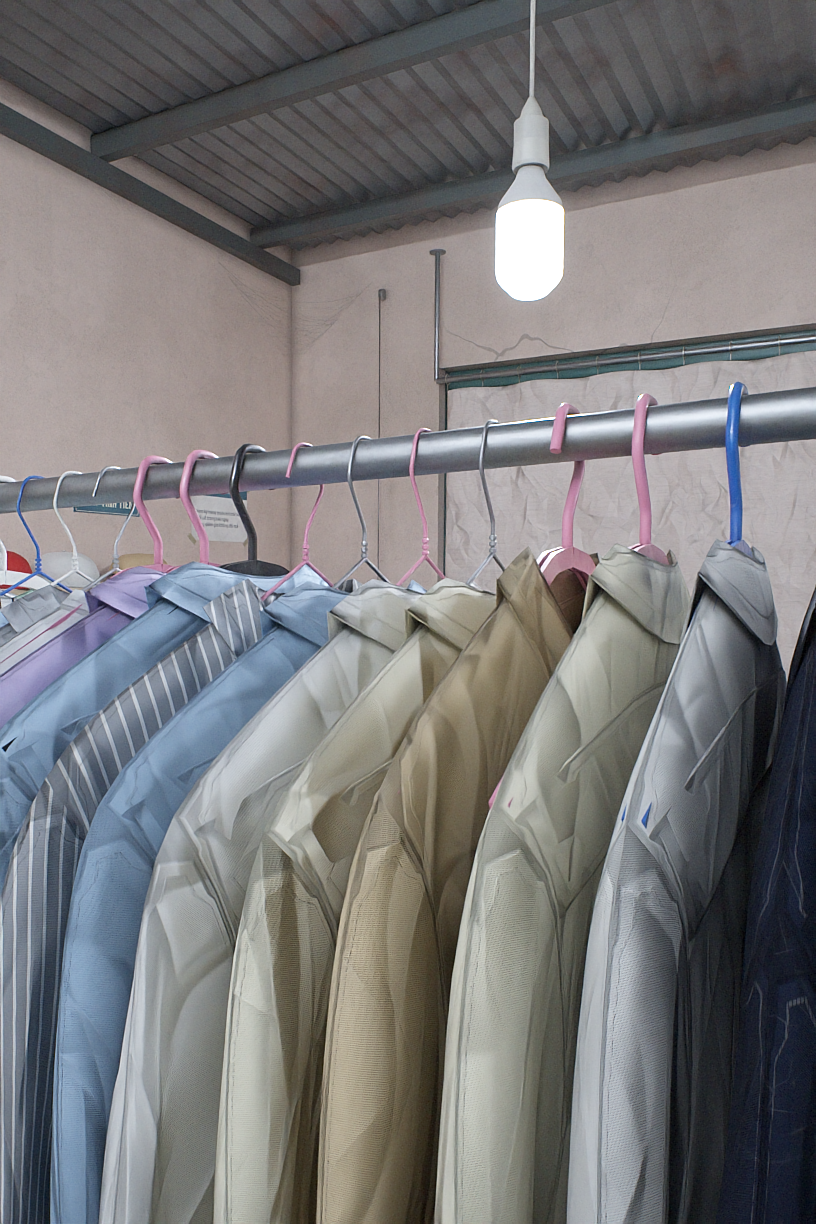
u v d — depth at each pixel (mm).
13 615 612
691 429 461
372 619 486
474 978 288
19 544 2407
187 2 1994
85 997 374
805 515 2508
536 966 310
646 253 2779
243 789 390
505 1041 293
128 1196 346
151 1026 347
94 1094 373
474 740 375
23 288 2395
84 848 380
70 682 483
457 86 2299
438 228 3137
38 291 2437
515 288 1025
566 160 2619
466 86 2296
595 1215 258
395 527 3270
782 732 349
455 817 354
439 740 356
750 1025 251
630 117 2442
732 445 441
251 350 3256
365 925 311
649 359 2722
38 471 2454
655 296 2770
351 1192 299
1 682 500
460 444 527
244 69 2252
